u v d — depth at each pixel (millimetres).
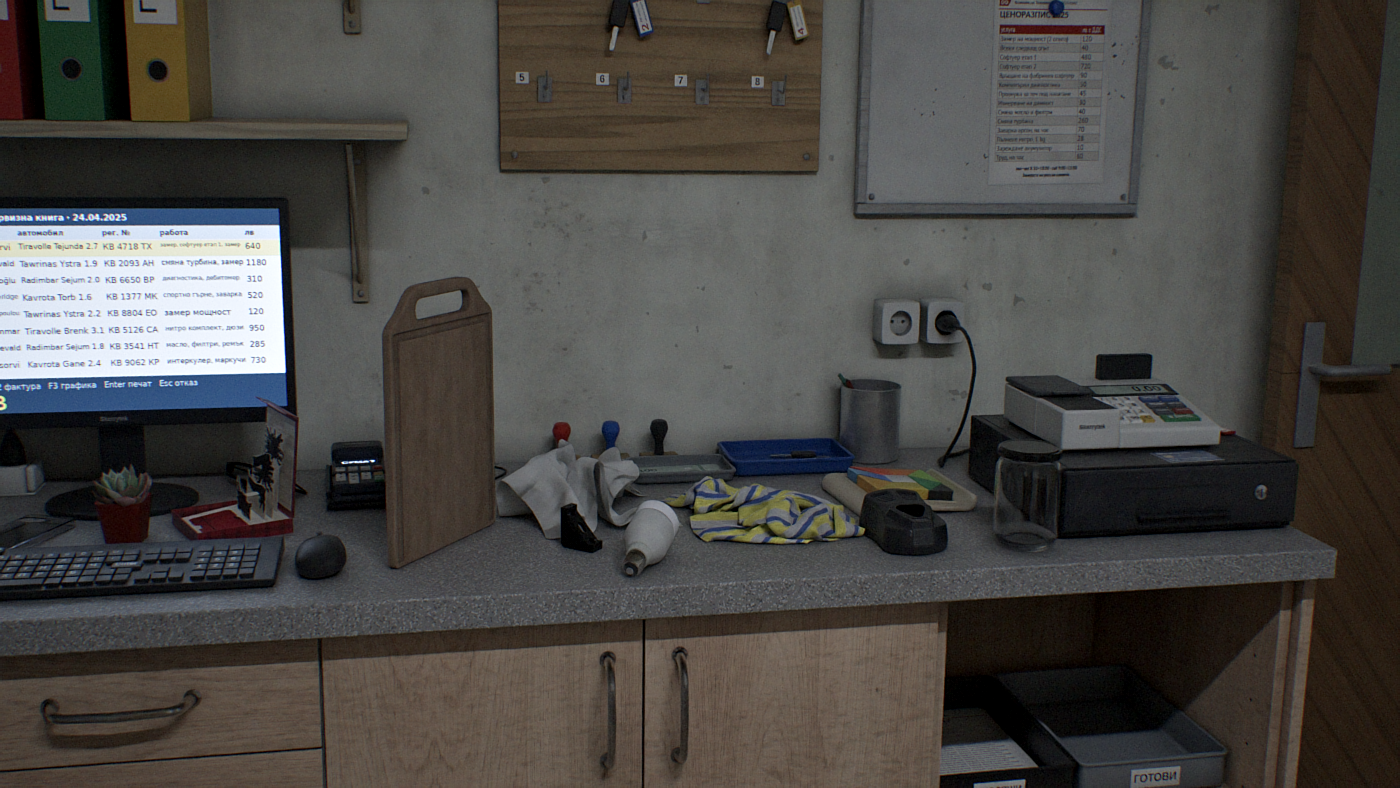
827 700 1853
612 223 2264
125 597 1664
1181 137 2434
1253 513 1980
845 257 2353
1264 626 2030
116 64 1890
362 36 2134
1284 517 1991
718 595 1751
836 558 1848
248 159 2134
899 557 1856
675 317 2313
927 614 1859
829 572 1793
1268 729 2026
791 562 1829
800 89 2270
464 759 1766
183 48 1815
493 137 2201
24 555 1730
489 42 2173
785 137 2280
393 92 2158
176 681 1675
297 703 1710
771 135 2275
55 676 1646
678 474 2181
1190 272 2486
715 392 2351
